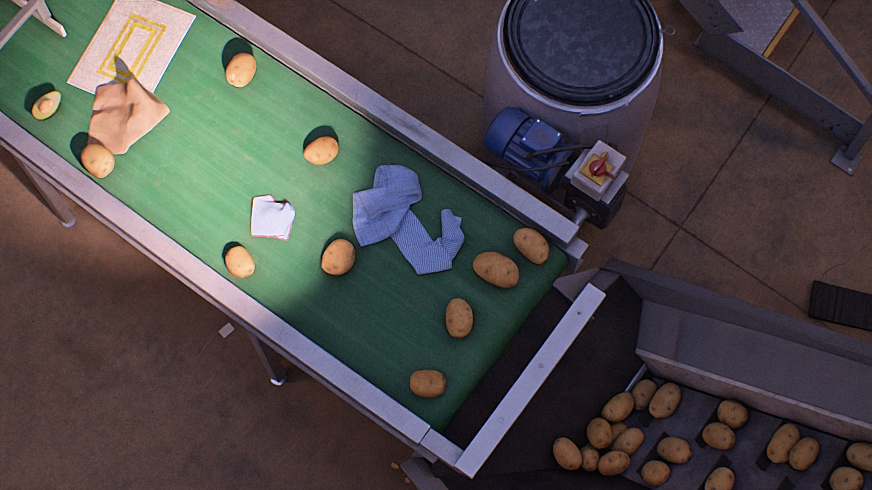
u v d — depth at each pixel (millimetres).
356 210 3573
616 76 3567
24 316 4344
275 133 3648
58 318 4342
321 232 3555
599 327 3801
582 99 3536
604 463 3707
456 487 3562
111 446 4203
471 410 3615
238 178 3606
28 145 3588
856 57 4646
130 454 4194
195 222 3566
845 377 3269
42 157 3576
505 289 3502
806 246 4413
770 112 4574
